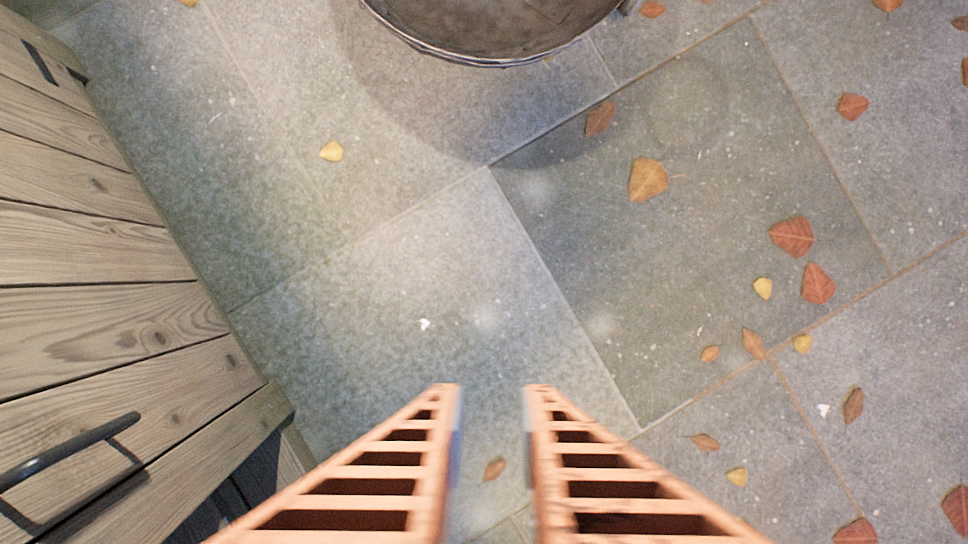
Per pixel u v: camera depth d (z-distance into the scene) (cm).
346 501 8.6
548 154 123.2
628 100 124.3
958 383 130.5
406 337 121.3
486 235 122.3
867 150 128.3
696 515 8.3
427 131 121.3
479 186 122.1
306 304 119.7
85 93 113.2
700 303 125.9
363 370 120.7
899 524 129.8
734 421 126.8
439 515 8.8
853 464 128.9
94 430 52.7
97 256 79.8
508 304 122.8
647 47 124.6
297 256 119.5
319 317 119.9
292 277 119.7
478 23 120.5
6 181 69.9
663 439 125.6
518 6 121.3
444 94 121.5
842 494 128.7
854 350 128.6
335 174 120.0
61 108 95.5
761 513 127.4
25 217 69.4
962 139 129.9
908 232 129.2
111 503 56.8
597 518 8.4
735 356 126.6
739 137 126.2
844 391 128.6
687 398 125.9
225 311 118.6
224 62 118.1
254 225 118.8
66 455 48.1
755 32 126.2
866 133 128.3
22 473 44.6
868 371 128.9
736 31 125.9
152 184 117.3
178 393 79.5
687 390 125.9
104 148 102.7
